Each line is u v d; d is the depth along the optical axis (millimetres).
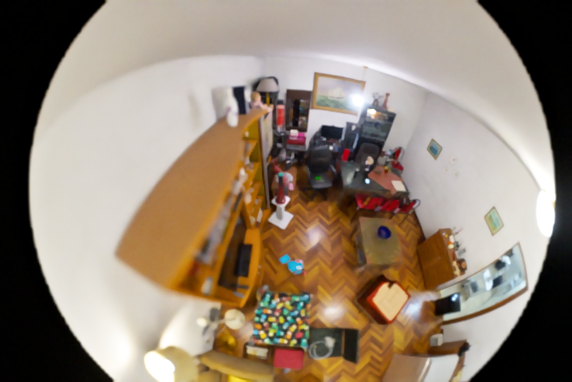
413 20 88
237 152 1040
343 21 204
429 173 2802
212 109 1361
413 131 3387
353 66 2582
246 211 1859
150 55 265
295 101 3365
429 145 2762
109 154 408
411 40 172
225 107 1195
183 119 978
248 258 1851
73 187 193
